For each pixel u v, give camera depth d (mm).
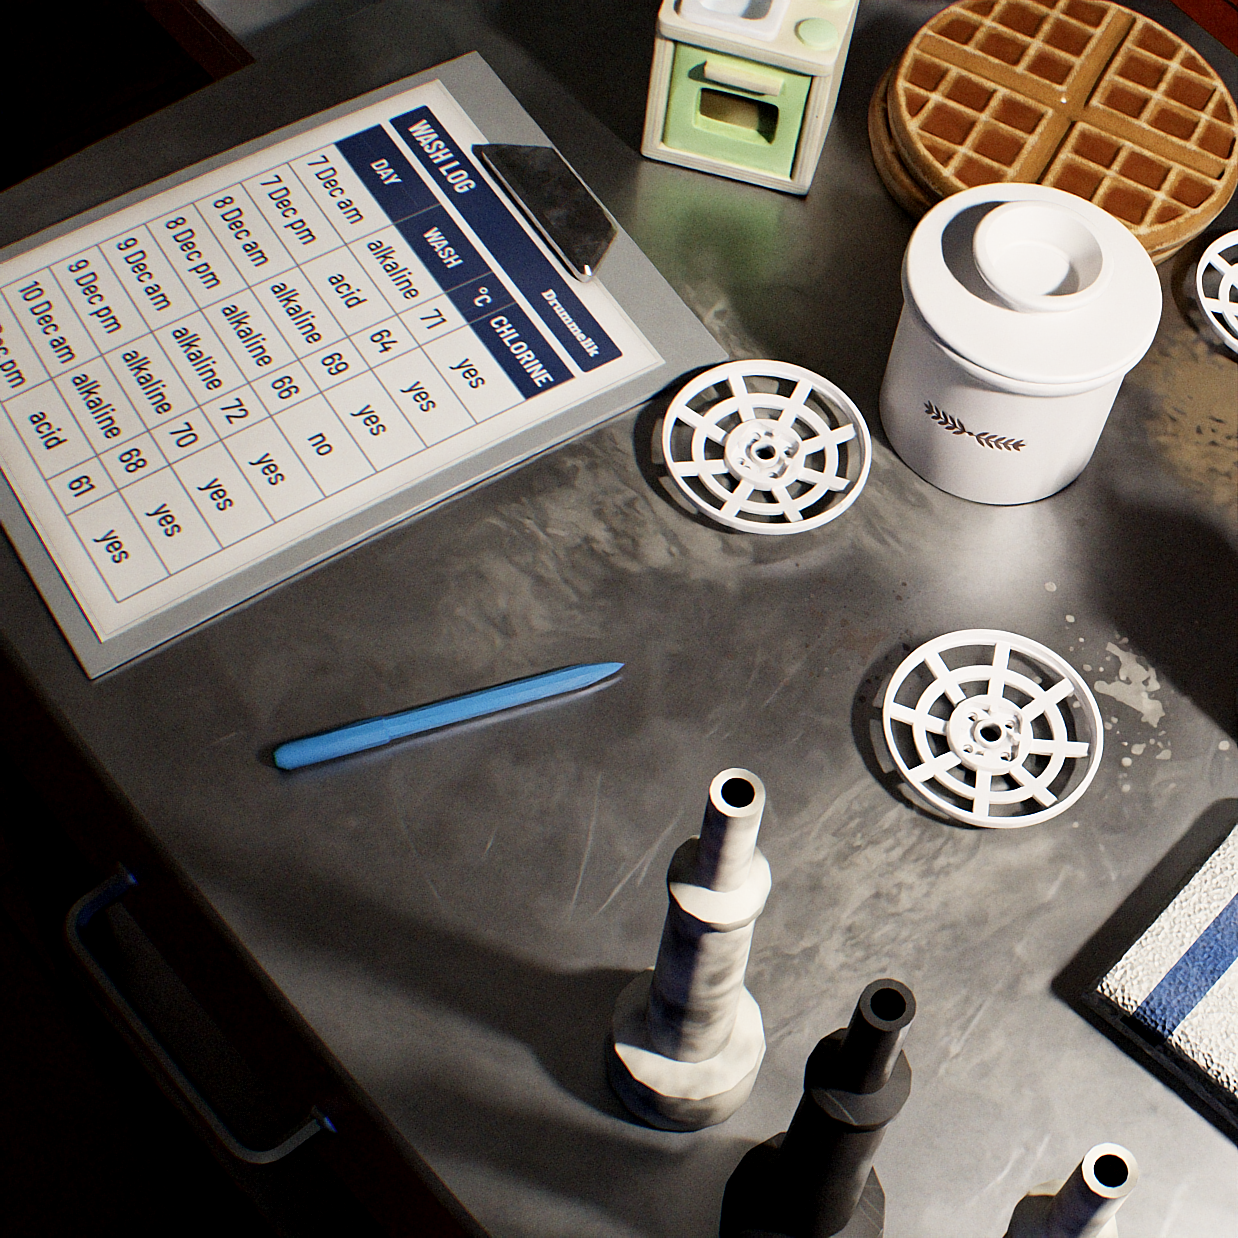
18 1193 1474
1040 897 883
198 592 840
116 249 913
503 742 852
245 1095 1354
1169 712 946
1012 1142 824
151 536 846
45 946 1579
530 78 1039
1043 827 900
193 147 961
